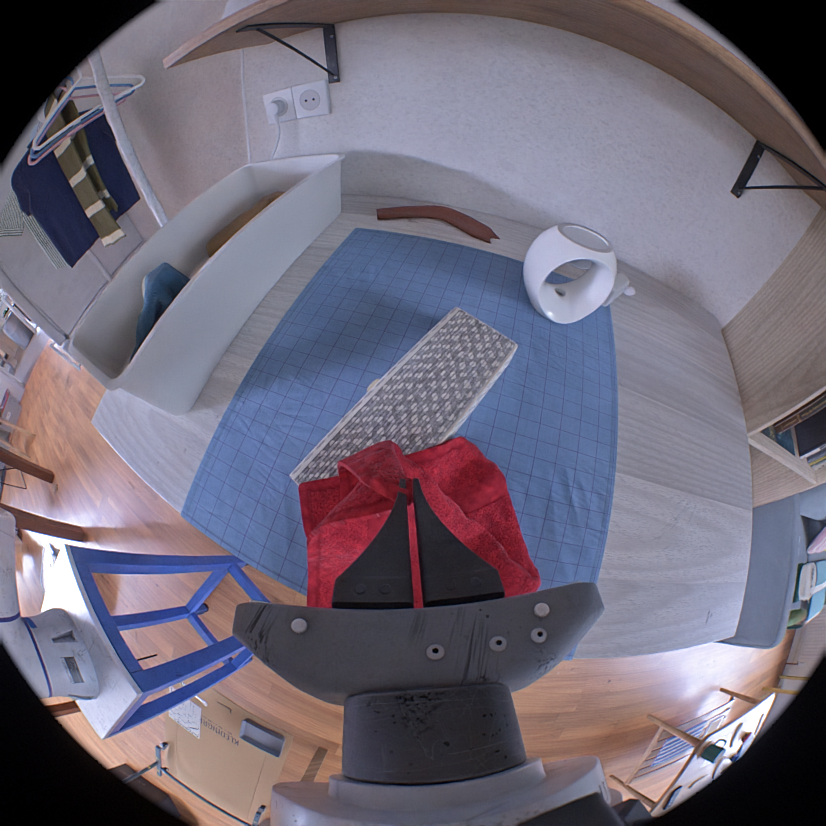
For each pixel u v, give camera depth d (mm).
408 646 69
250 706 600
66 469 957
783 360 235
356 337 358
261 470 284
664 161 245
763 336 293
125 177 367
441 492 239
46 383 1272
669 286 454
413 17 159
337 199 458
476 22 153
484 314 377
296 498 273
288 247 395
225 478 278
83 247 351
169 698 271
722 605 183
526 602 82
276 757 465
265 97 311
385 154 443
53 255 299
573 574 238
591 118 251
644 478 280
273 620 74
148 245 314
